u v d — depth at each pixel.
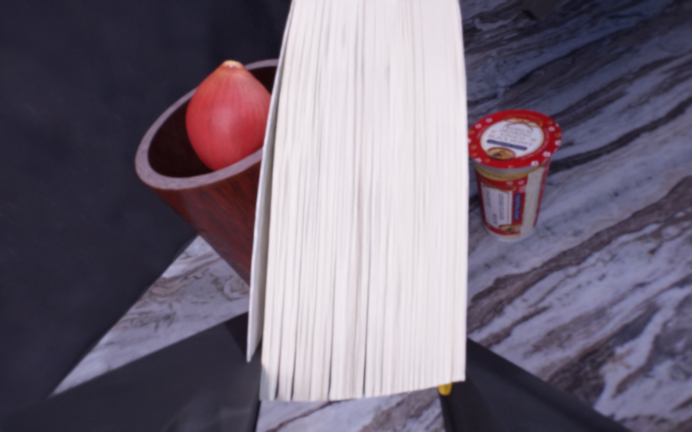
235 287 0.433
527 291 0.330
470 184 0.425
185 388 0.062
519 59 0.544
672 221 0.330
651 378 0.265
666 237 0.323
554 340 0.299
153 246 0.468
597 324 0.297
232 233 0.306
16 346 0.382
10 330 0.376
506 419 0.067
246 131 0.261
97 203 0.405
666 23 0.497
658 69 0.449
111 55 0.381
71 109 0.364
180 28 0.422
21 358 0.387
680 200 0.340
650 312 0.291
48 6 0.334
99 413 0.054
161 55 0.415
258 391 0.071
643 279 0.307
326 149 0.079
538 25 0.584
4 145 0.331
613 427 0.070
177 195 0.275
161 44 0.411
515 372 0.085
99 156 0.396
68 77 0.357
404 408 0.300
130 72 0.399
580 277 0.323
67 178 0.378
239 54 0.492
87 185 0.395
